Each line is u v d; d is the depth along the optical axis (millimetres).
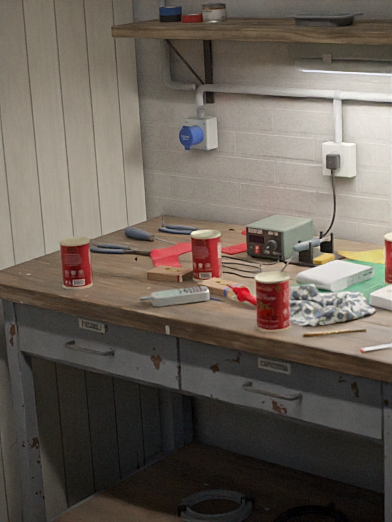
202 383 2830
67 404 3606
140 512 3407
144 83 3641
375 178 3232
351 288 2908
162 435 3966
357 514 3330
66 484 3650
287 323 2656
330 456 3560
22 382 3231
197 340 2749
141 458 3909
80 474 3692
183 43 3513
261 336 2633
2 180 3290
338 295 2849
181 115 3584
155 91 3622
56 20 3366
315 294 2798
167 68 3540
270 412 2727
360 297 2830
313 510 3335
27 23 3284
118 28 3301
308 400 2650
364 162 3241
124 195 3678
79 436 3666
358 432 2589
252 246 3195
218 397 2810
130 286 3027
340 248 3256
